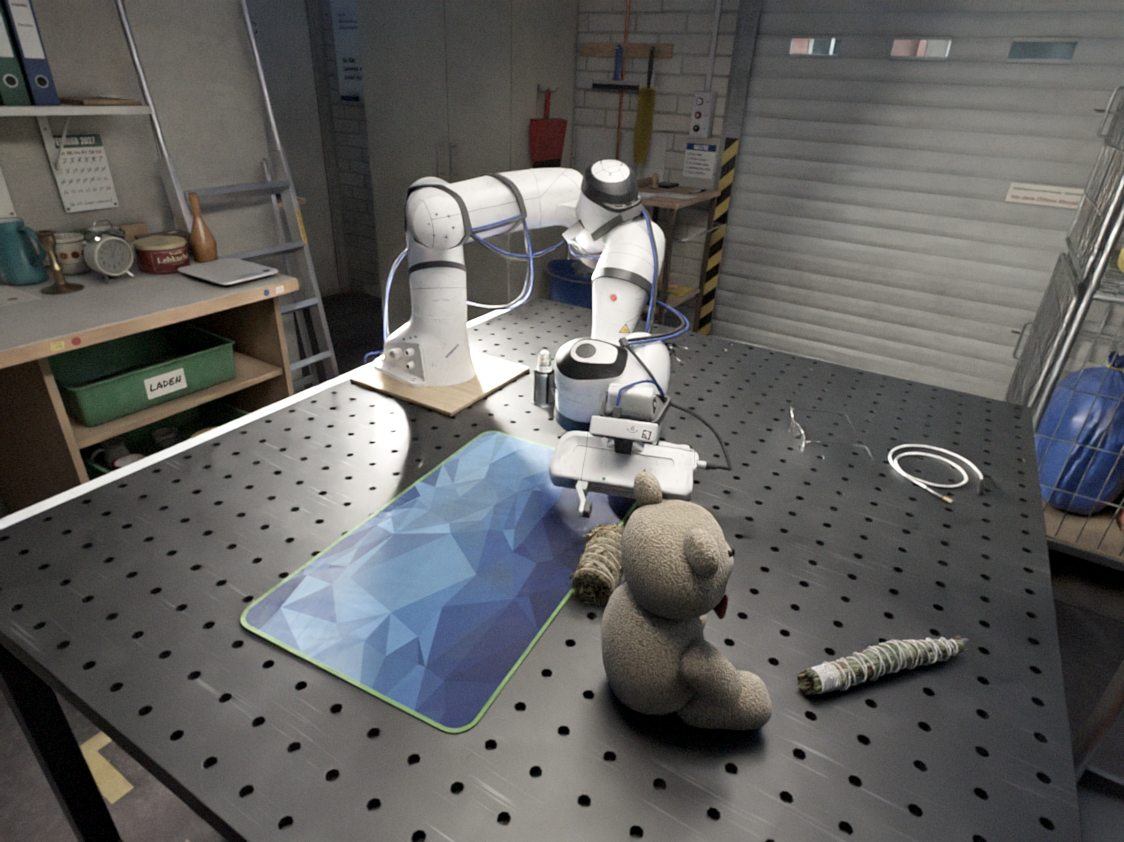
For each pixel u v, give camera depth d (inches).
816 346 119.52
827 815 23.09
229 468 41.21
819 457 46.01
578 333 65.99
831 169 107.52
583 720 26.09
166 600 30.90
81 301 60.67
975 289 103.02
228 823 21.97
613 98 124.85
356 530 36.08
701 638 24.41
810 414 51.74
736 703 24.90
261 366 77.19
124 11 72.43
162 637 28.91
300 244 93.47
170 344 77.99
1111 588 84.91
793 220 113.62
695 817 22.82
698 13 111.68
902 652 28.56
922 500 41.40
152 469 40.73
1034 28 88.27
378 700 26.50
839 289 113.74
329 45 156.90
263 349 77.61
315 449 43.71
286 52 149.61
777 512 39.53
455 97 117.45
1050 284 94.43
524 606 31.45
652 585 22.65
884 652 28.45
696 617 24.48
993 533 38.58
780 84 106.88
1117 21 83.89
